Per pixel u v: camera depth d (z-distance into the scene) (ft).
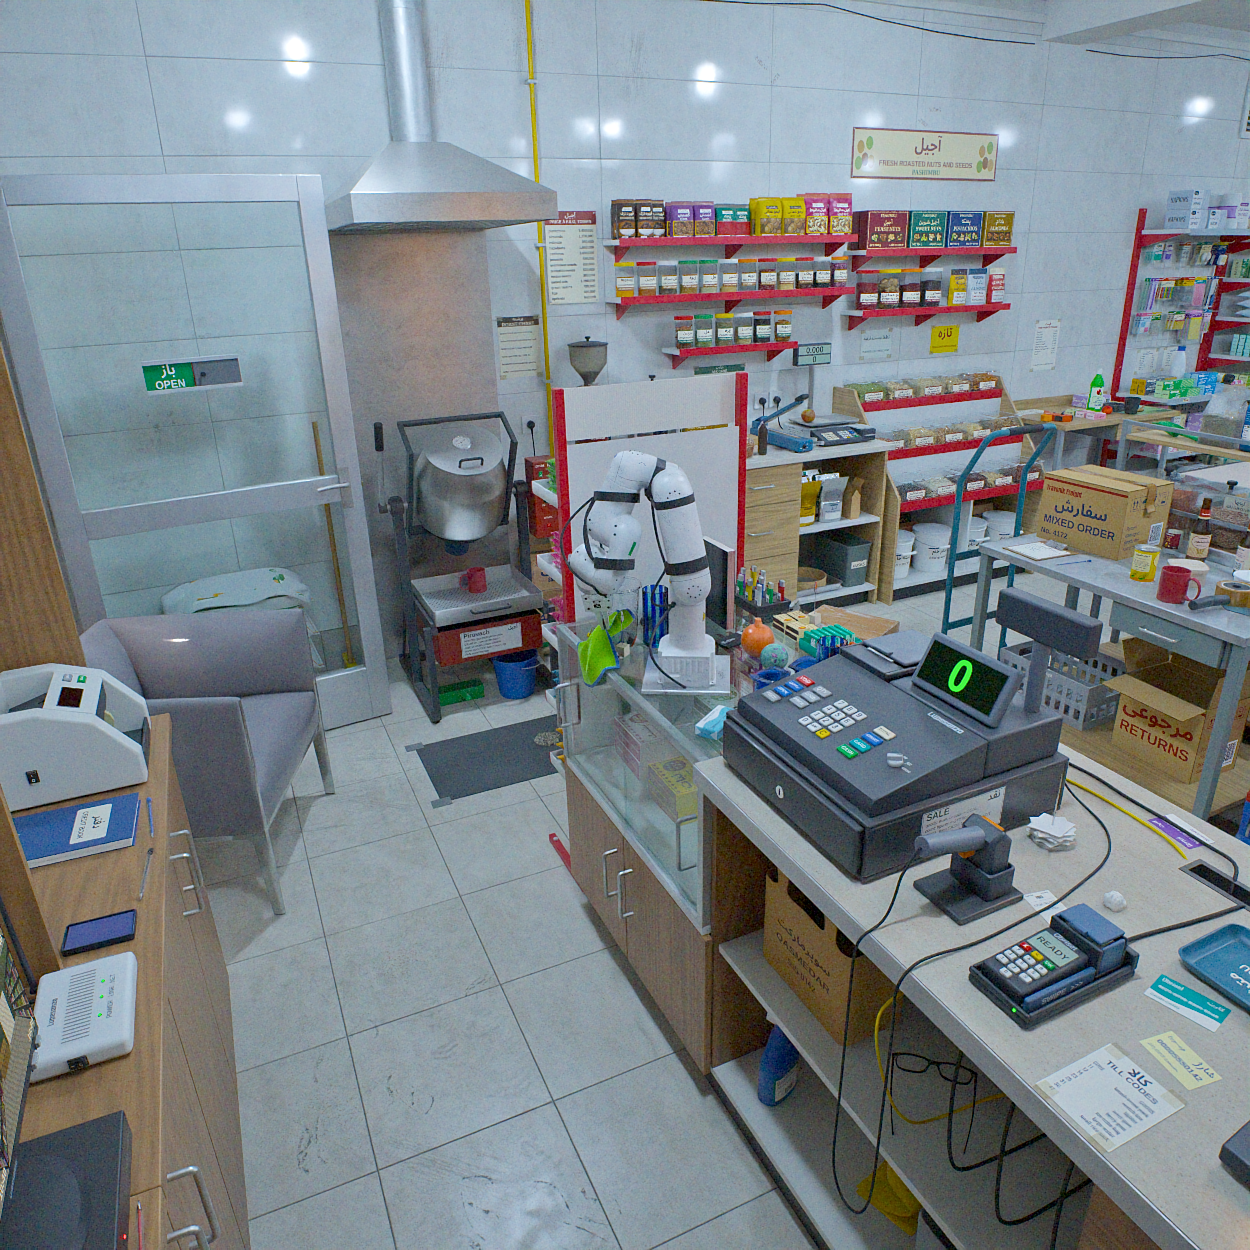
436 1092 6.826
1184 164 18.112
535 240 13.205
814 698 5.212
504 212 10.207
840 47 14.184
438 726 12.268
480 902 8.872
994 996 3.715
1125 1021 3.610
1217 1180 2.962
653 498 5.890
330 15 11.198
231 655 9.604
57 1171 3.029
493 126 12.444
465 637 12.150
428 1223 5.868
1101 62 16.407
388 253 12.392
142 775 5.714
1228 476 13.912
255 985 7.895
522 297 13.402
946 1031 3.739
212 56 10.824
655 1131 6.470
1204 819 8.831
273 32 11.005
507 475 12.575
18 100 10.176
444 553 14.179
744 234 14.158
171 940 4.951
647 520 7.887
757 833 4.962
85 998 3.899
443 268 12.763
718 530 8.234
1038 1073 3.396
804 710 5.149
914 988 3.892
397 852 9.664
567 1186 6.092
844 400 16.037
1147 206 18.056
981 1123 4.786
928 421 16.584
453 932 8.482
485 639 12.286
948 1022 3.716
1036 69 15.866
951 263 16.473
